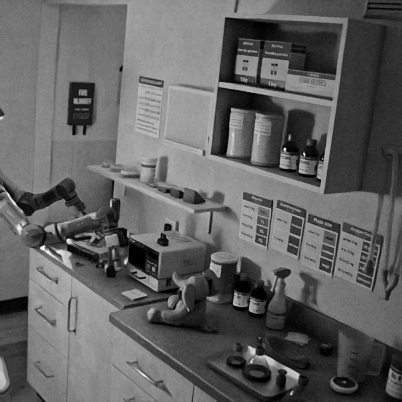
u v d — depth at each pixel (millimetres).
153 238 2793
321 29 2275
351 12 2178
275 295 2421
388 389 1969
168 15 2977
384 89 2100
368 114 2123
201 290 2321
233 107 2473
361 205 2206
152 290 2711
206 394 2034
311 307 2417
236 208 2706
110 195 4684
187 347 2208
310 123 2348
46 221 4384
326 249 2335
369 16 2113
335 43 2232
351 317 2272
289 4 2394
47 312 3097
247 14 2284
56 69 4172
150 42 3103
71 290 2885
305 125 2367
